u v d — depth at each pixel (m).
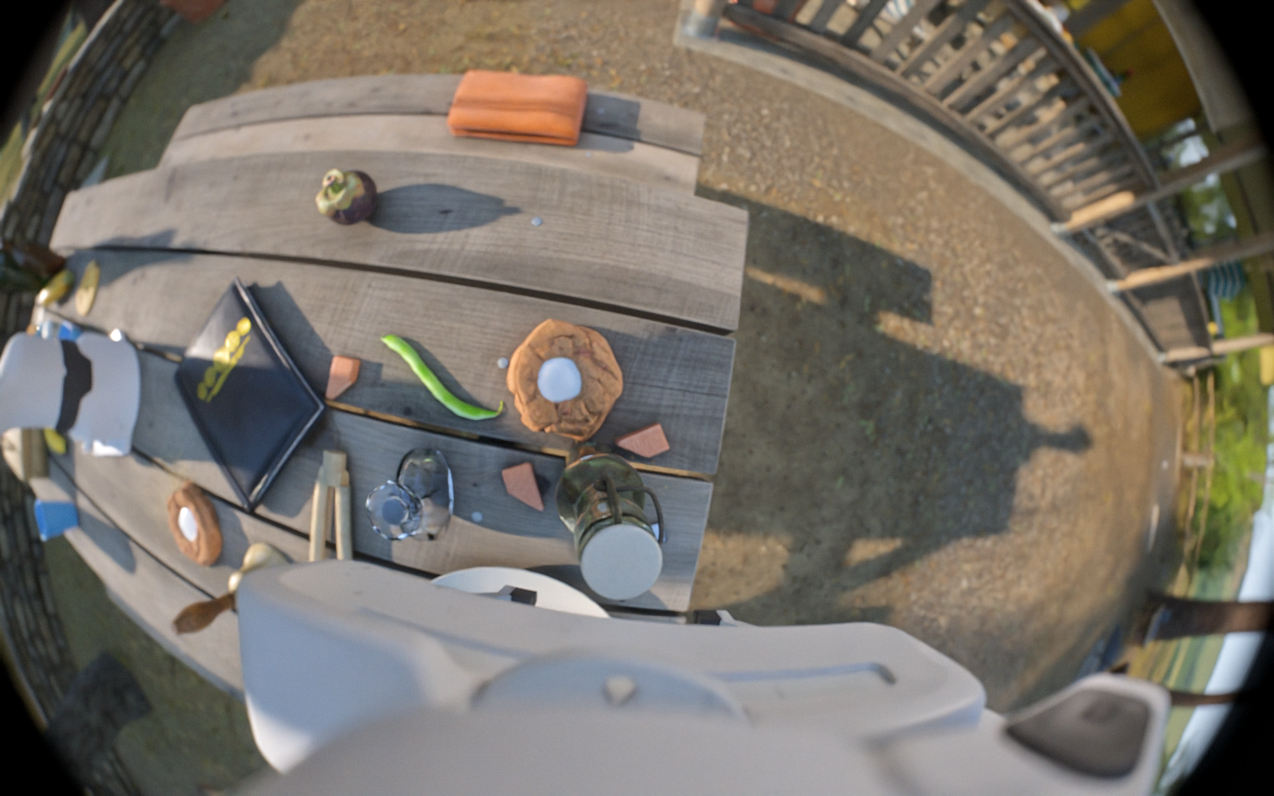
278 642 0.050
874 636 0.100
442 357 0.358
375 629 0.057
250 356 0.303
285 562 0.311
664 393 0.382
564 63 1.182
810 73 1.337
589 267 0.382
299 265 0.342
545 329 0.349
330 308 0.344
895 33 1.003
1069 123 1.954
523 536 0.355
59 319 0.237
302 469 0.328
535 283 0.374
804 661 0.087
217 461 0.290
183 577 0.287
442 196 0.368
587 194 0.388
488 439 0.396
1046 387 1.417
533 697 0.058
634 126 0.724
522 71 1.165
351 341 0.346
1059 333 1.477
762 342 1.189
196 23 0.906
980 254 1.390
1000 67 0.877
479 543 0.349
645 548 0.137
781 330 1.200
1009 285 1.409
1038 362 1.414
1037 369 1.403
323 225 0.348
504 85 0.640
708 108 1.237
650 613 0.371
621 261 0.387
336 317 0.345
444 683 0.056
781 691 0.075
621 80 1.204
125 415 0.265
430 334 0.357
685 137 0.737
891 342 1.260
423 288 0.360
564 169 0.387
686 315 0.391
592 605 0.337
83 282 0.251
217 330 0.297
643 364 0.382
